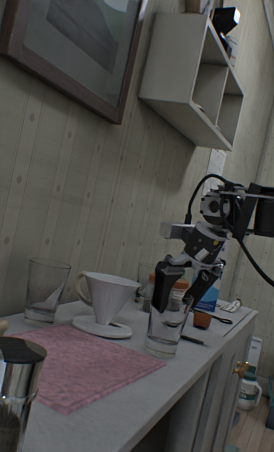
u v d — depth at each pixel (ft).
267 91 9.416
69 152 3.086
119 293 2.763
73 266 3.478
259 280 10.290
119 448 1.538
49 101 2.762
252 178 10.021
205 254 2.451
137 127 3.994
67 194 3.178
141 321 3.331
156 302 2.571
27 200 2.774
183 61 3.714
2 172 2.513
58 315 2.999
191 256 2.476
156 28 3.810
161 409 1.947
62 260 3.309
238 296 10.443
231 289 10.506
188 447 3.276
